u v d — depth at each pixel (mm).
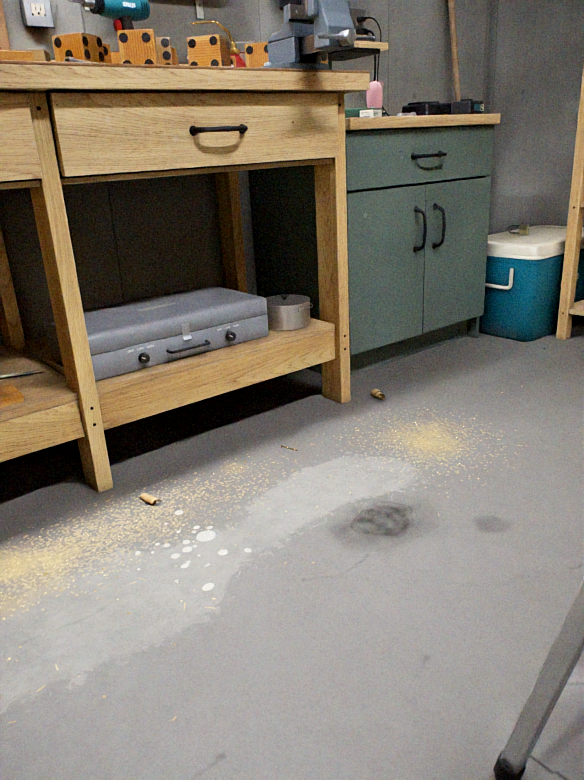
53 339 1623
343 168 1698
